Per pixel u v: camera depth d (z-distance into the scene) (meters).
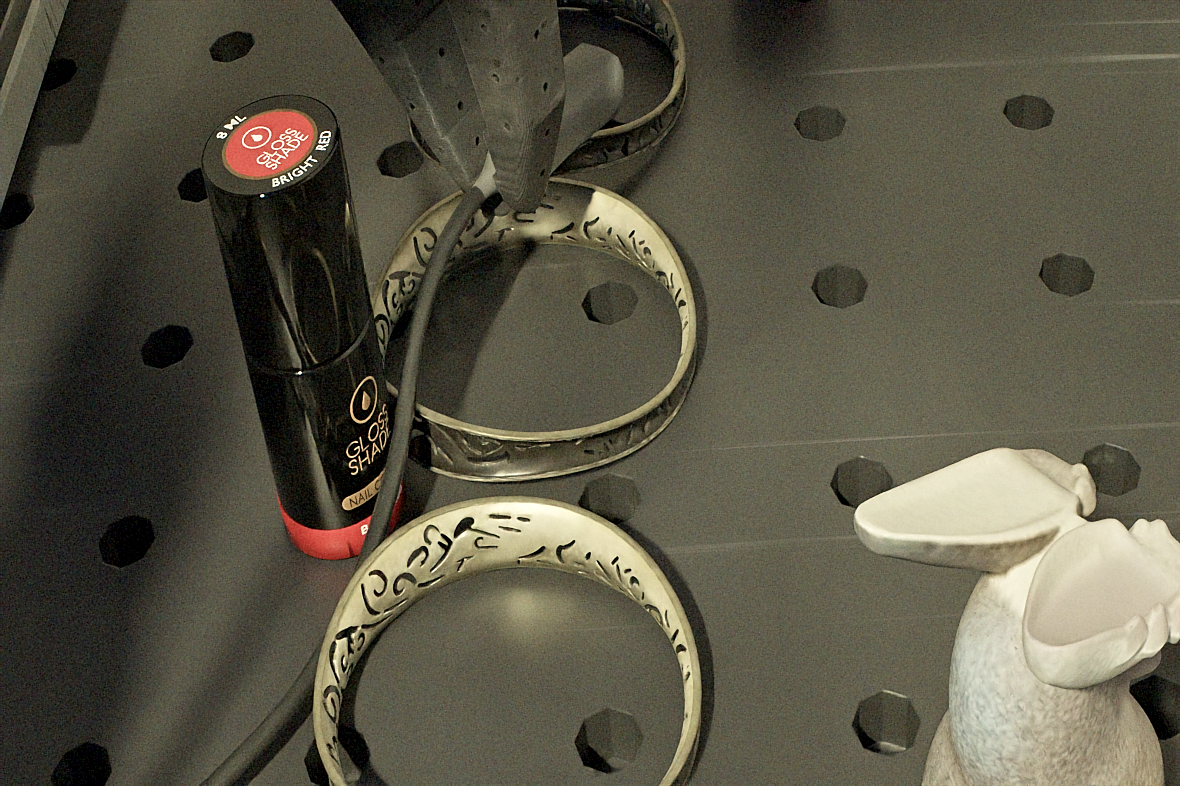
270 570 0.375
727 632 0.350
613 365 0.394
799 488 0.368
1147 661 0.260
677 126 0.437
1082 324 0.383
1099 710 0.254
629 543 0.348
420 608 0.364
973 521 0.243
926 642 0.343
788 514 0.364
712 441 0.378
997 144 0.419
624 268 0.411
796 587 0.354
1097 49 0.435
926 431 0.372
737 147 0.429
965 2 0.452
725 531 0.364
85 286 0.434
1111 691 0.256
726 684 0.344
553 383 0.393
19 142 0.467
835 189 0.417
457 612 0.362
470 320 0.408
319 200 0.321
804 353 0.388
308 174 0.317
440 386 0.397
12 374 0.421
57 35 0.500
